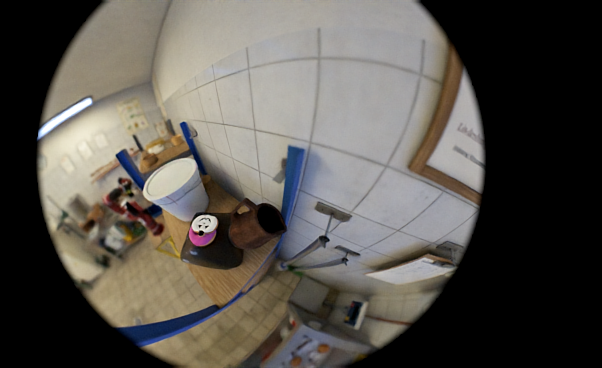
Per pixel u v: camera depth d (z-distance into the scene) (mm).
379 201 154
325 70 124
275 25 116
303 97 168
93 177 655
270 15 106
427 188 74
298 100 177
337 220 253
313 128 186
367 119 121
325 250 373
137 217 711
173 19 208
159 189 359
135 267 774
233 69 219
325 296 670
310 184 257
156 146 642
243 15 124
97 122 646
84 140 507
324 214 275
